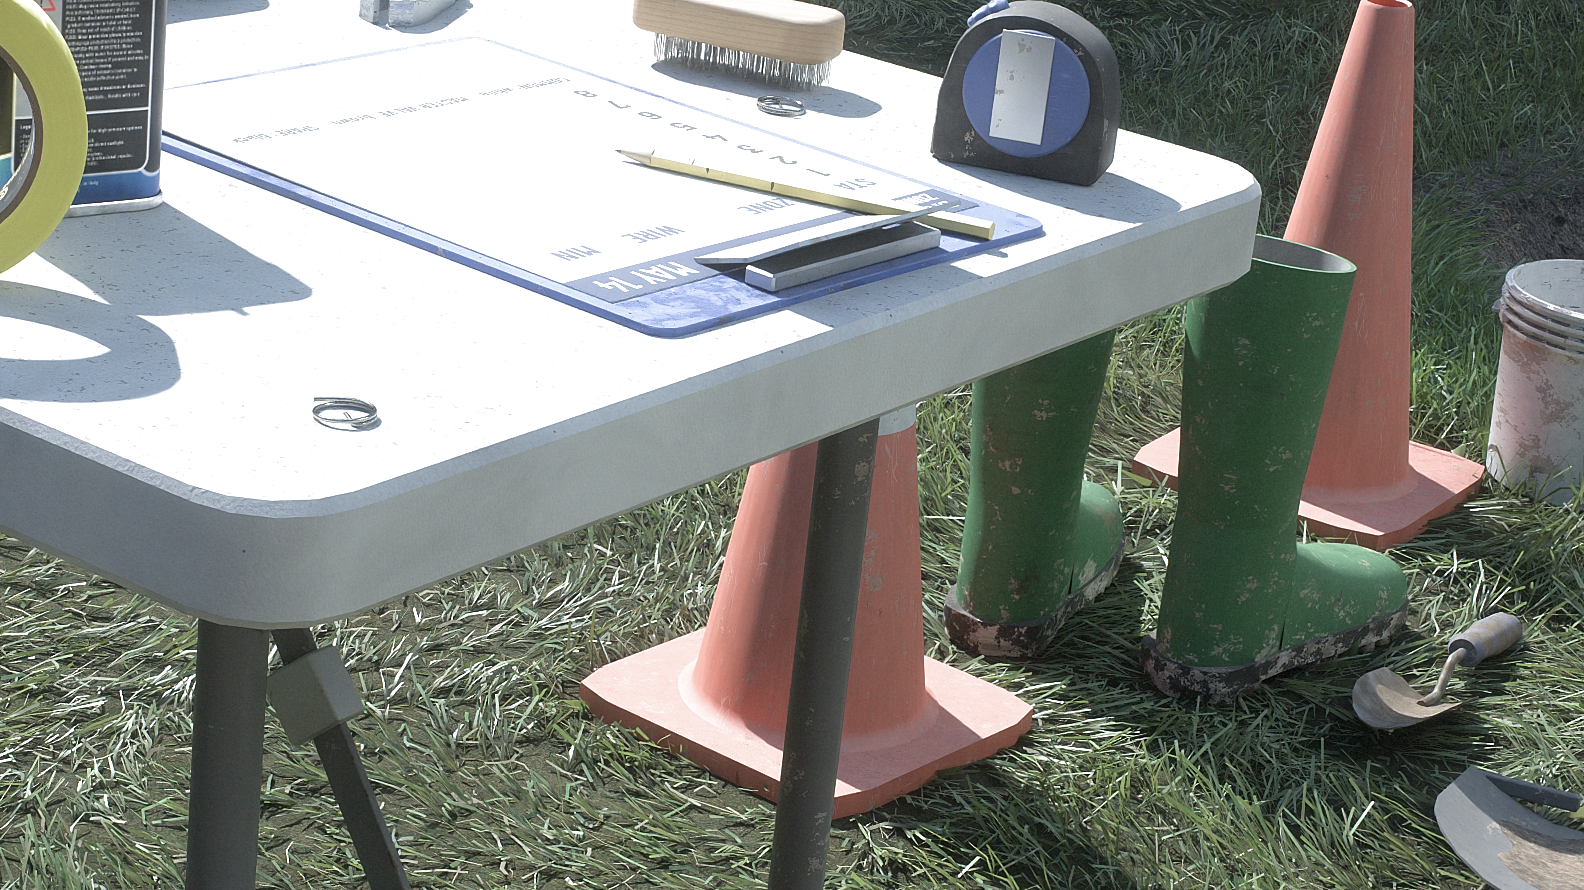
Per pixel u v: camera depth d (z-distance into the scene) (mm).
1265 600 2818
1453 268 3943
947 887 2470
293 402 1141
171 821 2457
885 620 2631
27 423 1104
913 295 1310
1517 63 4982
